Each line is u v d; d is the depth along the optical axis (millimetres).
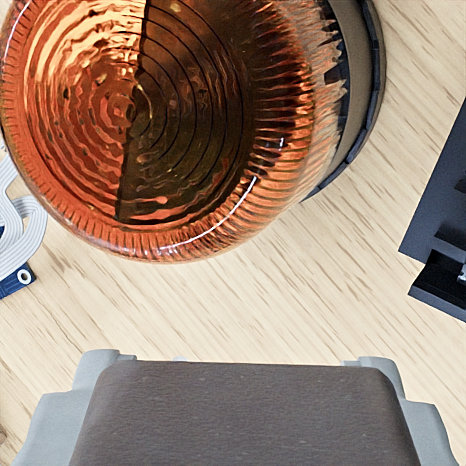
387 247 353
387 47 334
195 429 99
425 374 361
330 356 373
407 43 331
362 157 347
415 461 95
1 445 444
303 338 375
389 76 336
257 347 383
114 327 404
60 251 404
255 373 112
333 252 361
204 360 393
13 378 431
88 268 401
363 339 366
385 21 332
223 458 93
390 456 94
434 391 362
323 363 375
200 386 108
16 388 432
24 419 435
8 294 417
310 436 98
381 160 345
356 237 356
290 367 114
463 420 361
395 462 93
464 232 258
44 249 406
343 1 314
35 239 369
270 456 94
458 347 354
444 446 167
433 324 355
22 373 428
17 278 413
